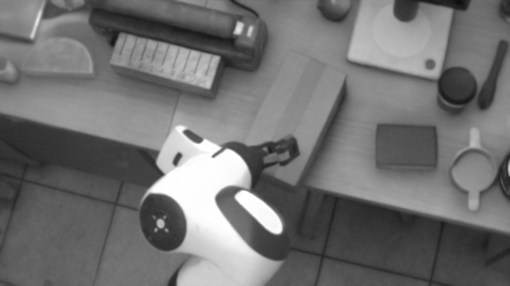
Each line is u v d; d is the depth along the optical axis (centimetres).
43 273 227.2
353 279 218.5
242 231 94.3
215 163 102.8
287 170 130.5
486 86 138.8
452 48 143.5
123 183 231.6
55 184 233.5
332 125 142.1
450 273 216.3
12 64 146.4
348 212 223.3
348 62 144.8
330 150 141.0
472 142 135.2
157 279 223.7
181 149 107.3
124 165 175.1
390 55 141.8
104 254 226.9
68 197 232.1
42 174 234.7
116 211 229.7
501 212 135.4
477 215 135.7
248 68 143.3
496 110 139.9
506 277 214.4
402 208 137.6
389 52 141.9
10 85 150.1
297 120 132.1
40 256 228.5
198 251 94.1
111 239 227.8
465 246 217.7
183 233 92.5
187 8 138.3
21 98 149.2
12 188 234.5
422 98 141.8
